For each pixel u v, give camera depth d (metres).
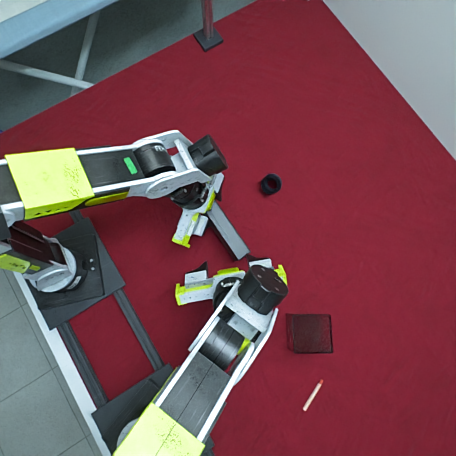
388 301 0.779
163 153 0.476
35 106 1.479
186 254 0.802
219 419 0.724
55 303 0.736
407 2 0.744
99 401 0.715
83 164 0.418
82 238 0.768
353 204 0.830
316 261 0.799
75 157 0.413
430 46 0.752
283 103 0.891
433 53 0.755
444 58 0.738
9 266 0.484
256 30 0.941
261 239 0.810
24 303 1.486
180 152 0.506
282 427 0.720
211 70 0.912
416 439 0.716
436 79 0.783
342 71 0.913
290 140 0.868
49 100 1.494
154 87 0.900
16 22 0.743
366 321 0.769
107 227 0.816
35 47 1.247
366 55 0.924
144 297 0.780
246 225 0.818
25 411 1.390
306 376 0.743
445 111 0.807
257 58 0.921
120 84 0.902
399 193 0.837
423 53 0.776
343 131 0.874
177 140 0.509
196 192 0.578
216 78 0.907
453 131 0.817
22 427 1.377
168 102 0.891
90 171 0.419
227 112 0.885
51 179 0.387
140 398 0.694
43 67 1.336
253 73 0.911
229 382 0.388
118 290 0.763
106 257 0.773
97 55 1.430
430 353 0.754
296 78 0.908
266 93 0.897
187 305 0.776
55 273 0.614
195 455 0.334
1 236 0.390
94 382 0.720
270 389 0.737
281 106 0.889
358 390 0.737
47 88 1.433
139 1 1.322
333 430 0.719
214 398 0.374
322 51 0.926
